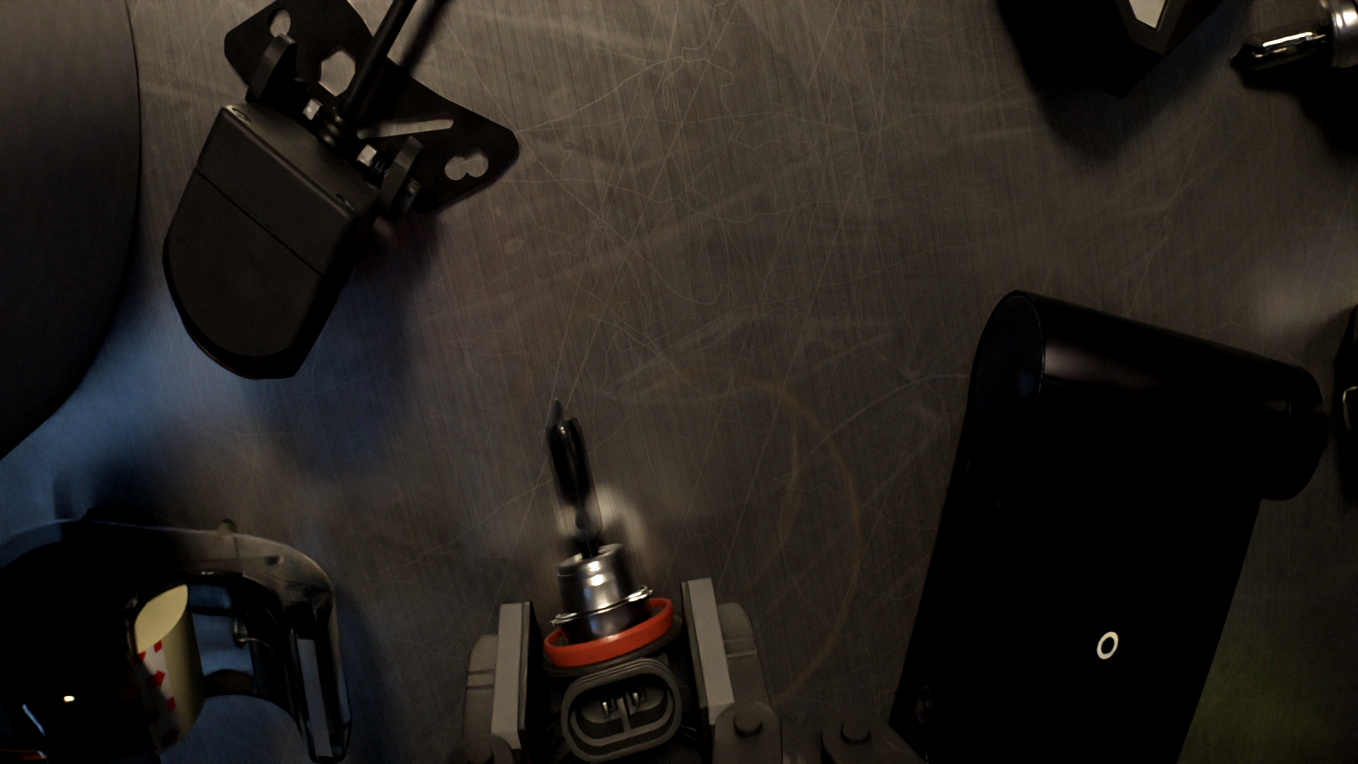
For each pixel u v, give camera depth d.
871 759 0.152
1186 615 0.214
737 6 0.203
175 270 0.144
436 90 0.193
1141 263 0.232
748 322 0.213
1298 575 0.261
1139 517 0.206
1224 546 0.213
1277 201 0.239
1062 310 0.202
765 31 0.205
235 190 0.145
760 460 0.218
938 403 0.225
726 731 0.160
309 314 0.150
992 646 0.202
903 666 0.233
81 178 0.149
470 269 0.199
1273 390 0.211
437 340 0.200
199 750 0.200
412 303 0.198
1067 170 0.224
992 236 0.222
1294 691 0.270
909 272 0.219
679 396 0.212
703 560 0.219
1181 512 0.208
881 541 0.227
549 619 0.213
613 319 0.207
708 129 0.205
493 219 0.199
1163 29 0.189
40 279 0.135
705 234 0.208
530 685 0.178
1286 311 0.245
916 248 0.219
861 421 0.222
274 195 0.146
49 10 0.135
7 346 0.124
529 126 0.198
